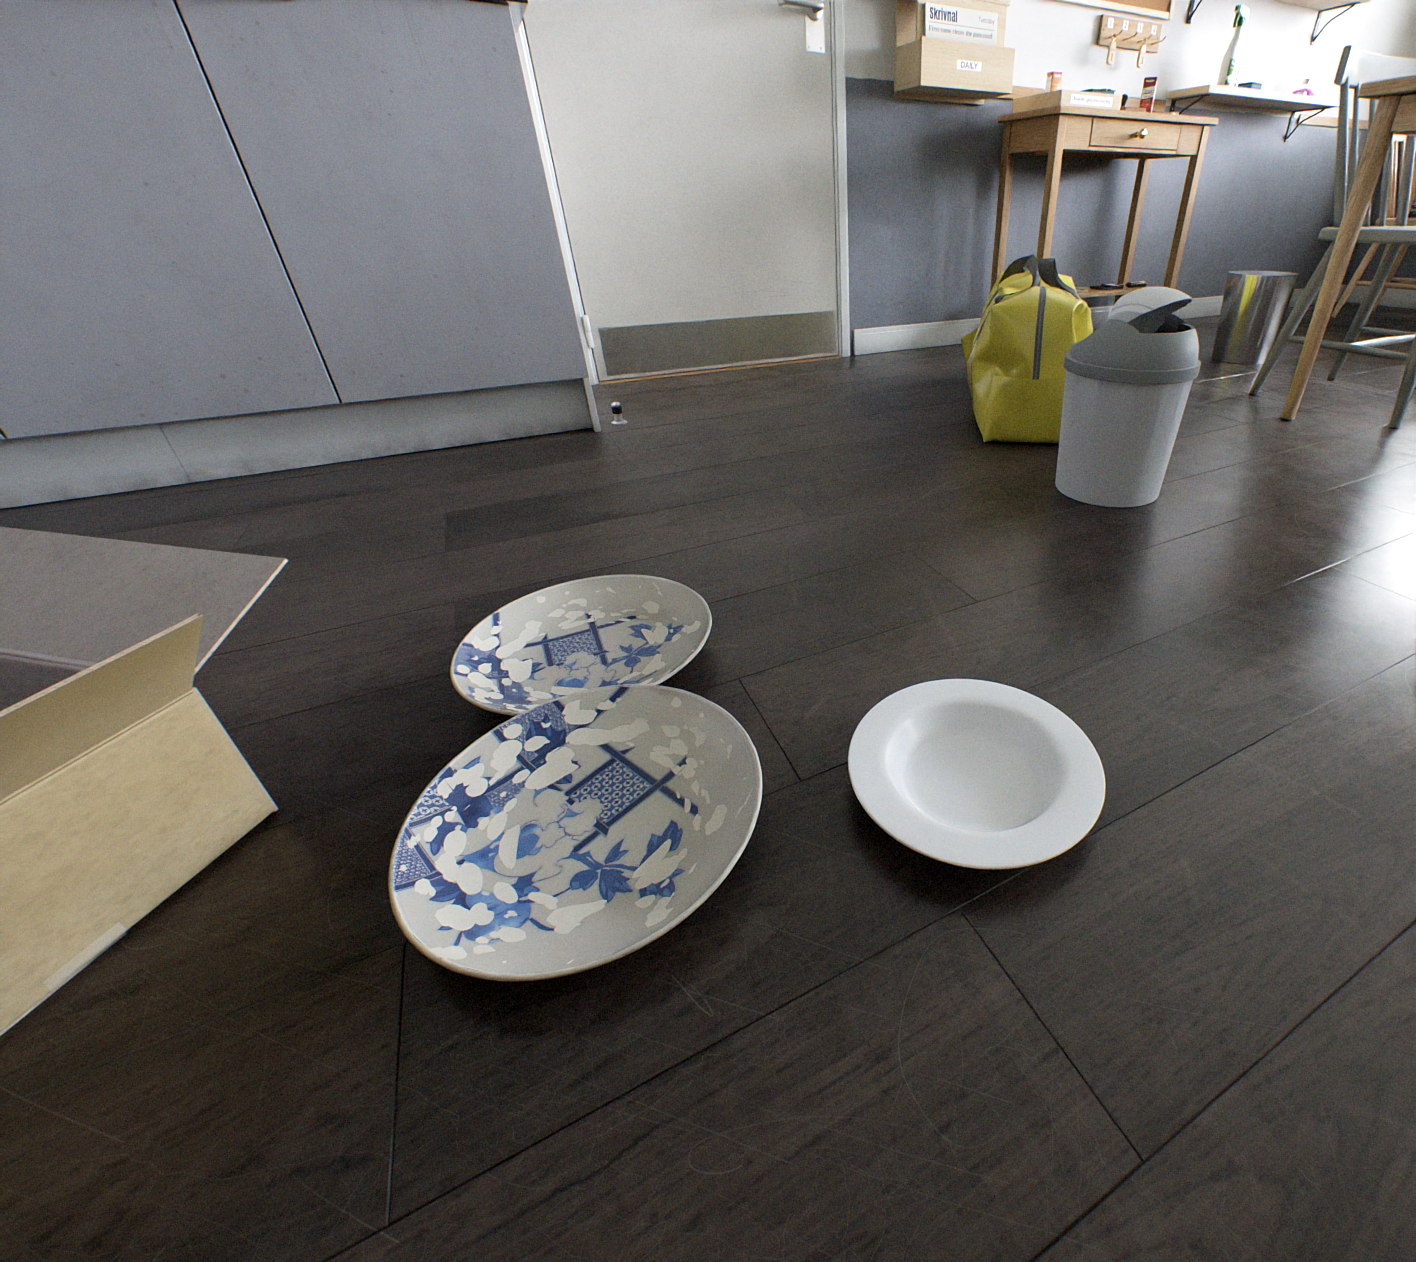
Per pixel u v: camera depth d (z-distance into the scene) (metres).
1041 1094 0.427
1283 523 1.197
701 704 0.684
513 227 1.412
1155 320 1.232
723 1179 0.390
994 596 0.975
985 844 0.555
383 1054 0.449
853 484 1.372
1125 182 2.846
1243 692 0.781
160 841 0.537
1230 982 0.489
